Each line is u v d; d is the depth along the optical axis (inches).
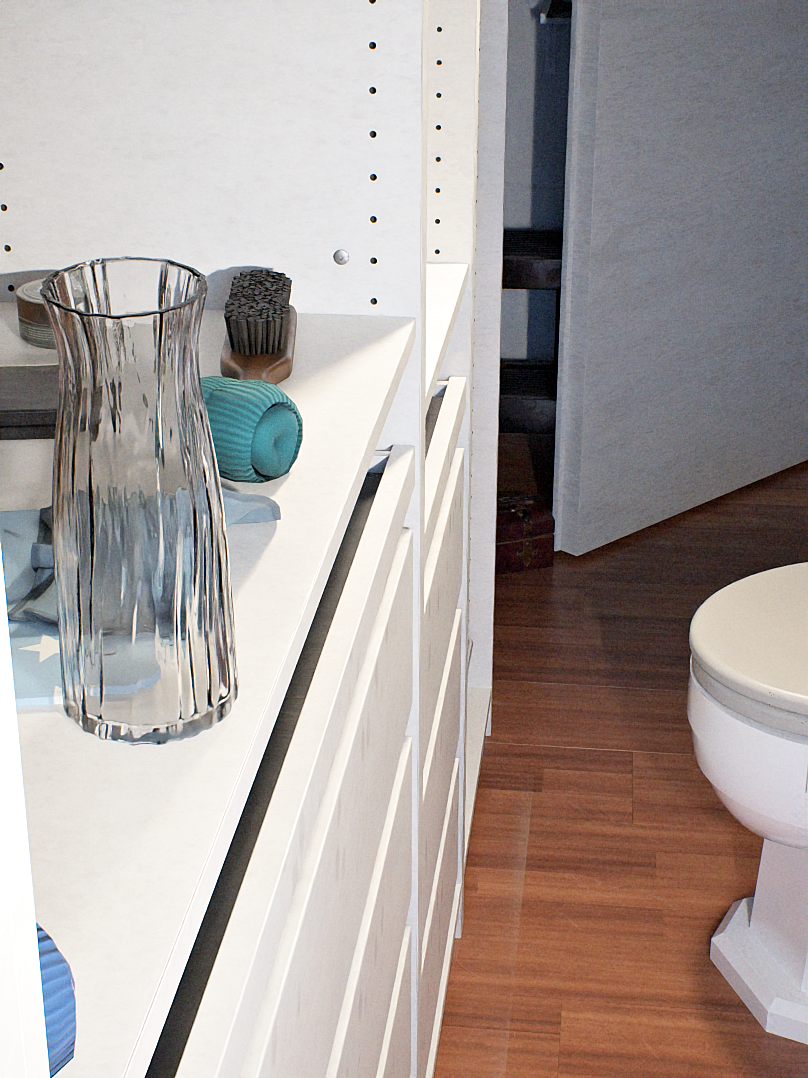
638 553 130.18
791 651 76.90
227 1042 31.18
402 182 54.15
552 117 143.23
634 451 129.52
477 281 95.65
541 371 138.39
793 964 82.93
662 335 127.76
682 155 123.36
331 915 43.30
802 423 143.61
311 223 54.97
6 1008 18.46
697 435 134.26
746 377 136.40
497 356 97.16
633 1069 79.94
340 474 43.85
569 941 88.35
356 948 50.38
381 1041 55.90
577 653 115.99
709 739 77.75
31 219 55.95
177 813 30.07
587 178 118.17
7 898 18.30
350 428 46.76
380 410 48.04
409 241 54.84
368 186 54.32
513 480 142.89
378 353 52.43
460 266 74.65
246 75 53.43
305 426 46.89
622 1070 79.88
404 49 52.61
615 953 87.50
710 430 135.22
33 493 42.72
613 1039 81.76
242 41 53.05
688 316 129.19
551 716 108.54
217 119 54.05
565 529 128.60
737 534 133.30
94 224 55.78
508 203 146.34
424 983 70.60
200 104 53.93
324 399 48.80
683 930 89.19
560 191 145.47
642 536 132.94
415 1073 67.33
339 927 44.85
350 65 52.97
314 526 40.97
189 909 27.63
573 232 120.34
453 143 73.22
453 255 75.05
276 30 52.82
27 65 54.07
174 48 53.36
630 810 99.09
